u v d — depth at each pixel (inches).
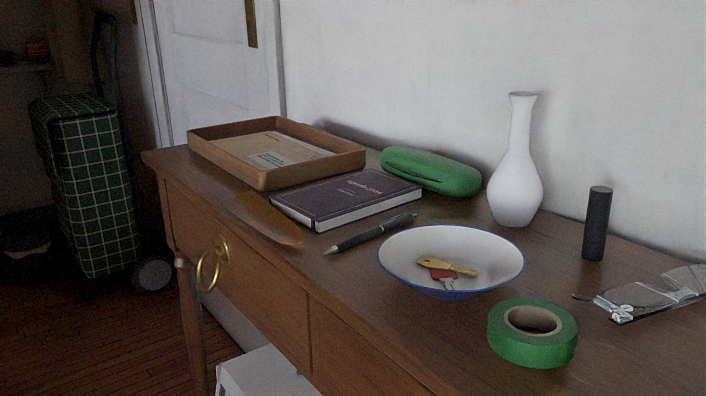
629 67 22.45
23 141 97.68
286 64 44.45
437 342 17.21
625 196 23.80
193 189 29.95
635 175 23.24
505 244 21.11
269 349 41.14
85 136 71.58
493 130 28.78
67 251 92.72
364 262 22.02
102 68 87.21
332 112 40.62
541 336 16.05
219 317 73.67
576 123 24.88
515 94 23.81
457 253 21.90
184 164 33.93
